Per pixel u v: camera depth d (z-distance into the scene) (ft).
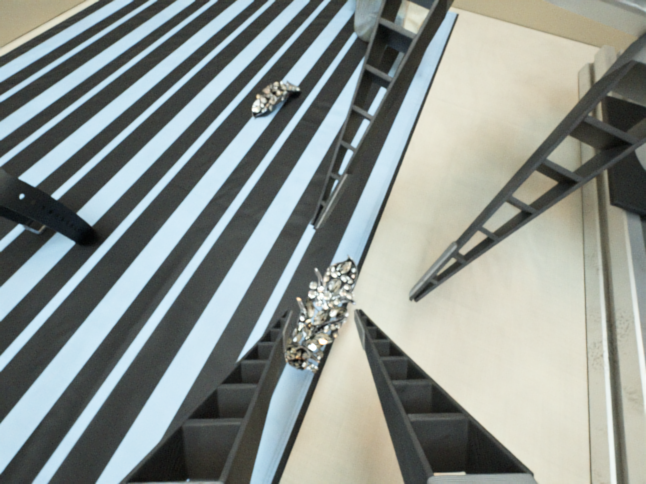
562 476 0.602
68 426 0.586
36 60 1.114
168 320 0.695
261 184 0.905
